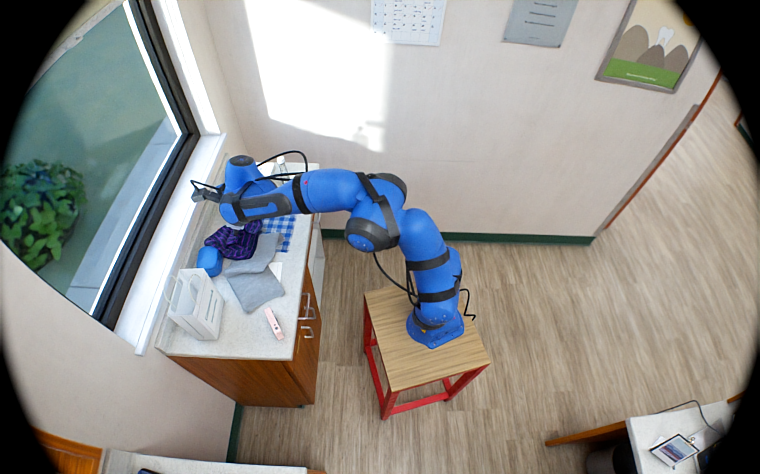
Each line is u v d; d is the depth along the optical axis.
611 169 1.845
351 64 1.383
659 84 1.389
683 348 2.002
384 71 1.410
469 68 1.395
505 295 2.182
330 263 2.261
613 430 1.191
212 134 1.417
